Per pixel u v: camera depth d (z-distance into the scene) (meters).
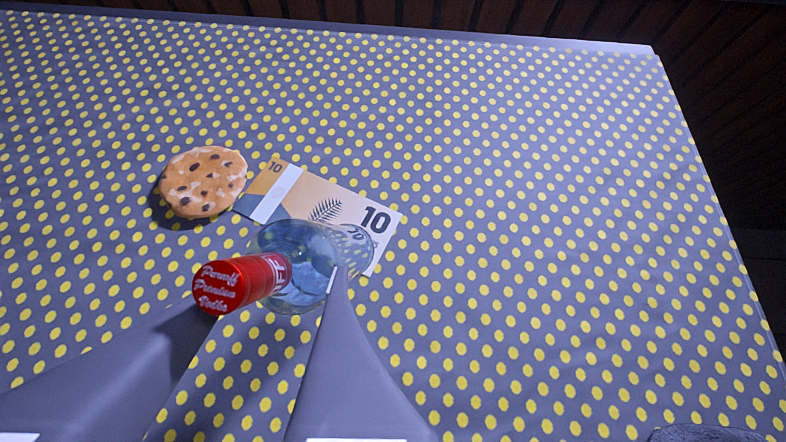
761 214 1.153
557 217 0.296
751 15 0.511
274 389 0.231
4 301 0.251
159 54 0.372
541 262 0.277
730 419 0.230
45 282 0.258
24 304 0.251
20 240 0.273
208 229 0.282
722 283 0.273
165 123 0.330
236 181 0.290
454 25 0.555
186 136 0.324
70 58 0.366
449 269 0.272
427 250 0.279
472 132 0.335
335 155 0.318
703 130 0.764
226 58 0.372
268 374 0.235
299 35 0.392
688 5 0.504
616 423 0.227
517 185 0.309
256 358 0.239
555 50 0.393
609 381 0.239
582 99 0.360
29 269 0.262
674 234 0.291
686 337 0.253
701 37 0.550
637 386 0.238
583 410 0.230
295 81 0.360
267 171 0.307
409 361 0.241
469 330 0.251
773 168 0.890
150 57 0.370
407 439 0.054
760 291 1.178
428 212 0.294
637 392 0.236
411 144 0.327
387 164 0.315
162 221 0.284
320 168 0.311
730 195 1.040
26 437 0.053
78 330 0.244
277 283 0.095
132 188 0.297
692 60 0.592
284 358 0.240
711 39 0.552
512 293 0.265
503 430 0.224
